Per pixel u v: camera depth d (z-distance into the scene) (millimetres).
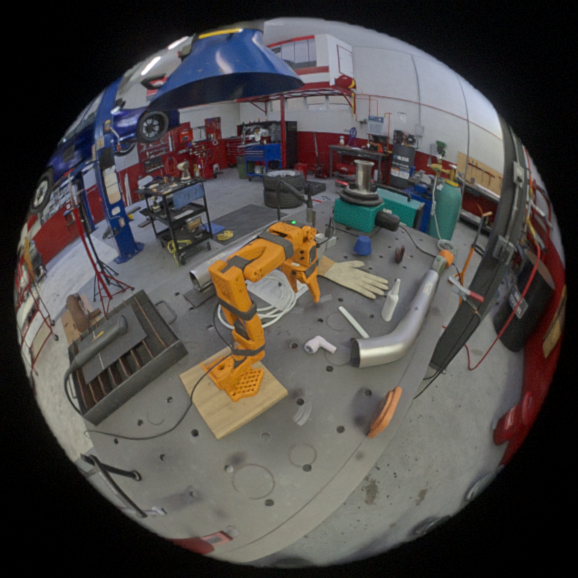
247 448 342
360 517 651
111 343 421
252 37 157
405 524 502
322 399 420
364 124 4009
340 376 458
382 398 410
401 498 695
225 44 148
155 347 506
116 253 2762
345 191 888
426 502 601
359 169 817
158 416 372
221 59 160
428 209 1695
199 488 265
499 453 591
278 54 2787
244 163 4954
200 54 150
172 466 291
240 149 6026
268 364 486
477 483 453
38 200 973
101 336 397
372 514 652
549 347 575
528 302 1021
